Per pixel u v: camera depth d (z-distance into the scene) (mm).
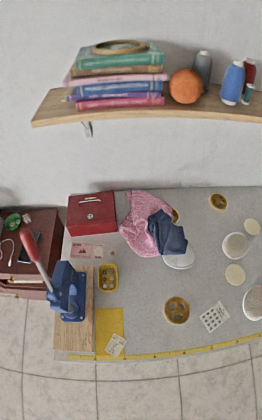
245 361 1130
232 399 981
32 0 325
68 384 1076
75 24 408
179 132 724
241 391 1006
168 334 614
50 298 478
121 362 564
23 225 948
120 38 454
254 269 731
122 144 756
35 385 1046
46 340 1242
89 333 599
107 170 859
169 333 616
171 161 839
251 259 756
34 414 913
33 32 402
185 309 648
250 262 749
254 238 810
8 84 511
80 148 755
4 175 822
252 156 823
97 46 403
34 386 1040
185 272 737
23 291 1110
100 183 920
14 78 500
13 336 1233
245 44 450
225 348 574
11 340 1214
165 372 1137
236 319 628
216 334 604
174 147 780
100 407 996
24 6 332
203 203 918
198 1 364
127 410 989
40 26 393
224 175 918
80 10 378
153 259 769
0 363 1099
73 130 688
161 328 626
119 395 1050
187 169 880
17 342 1211
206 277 723
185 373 1126
